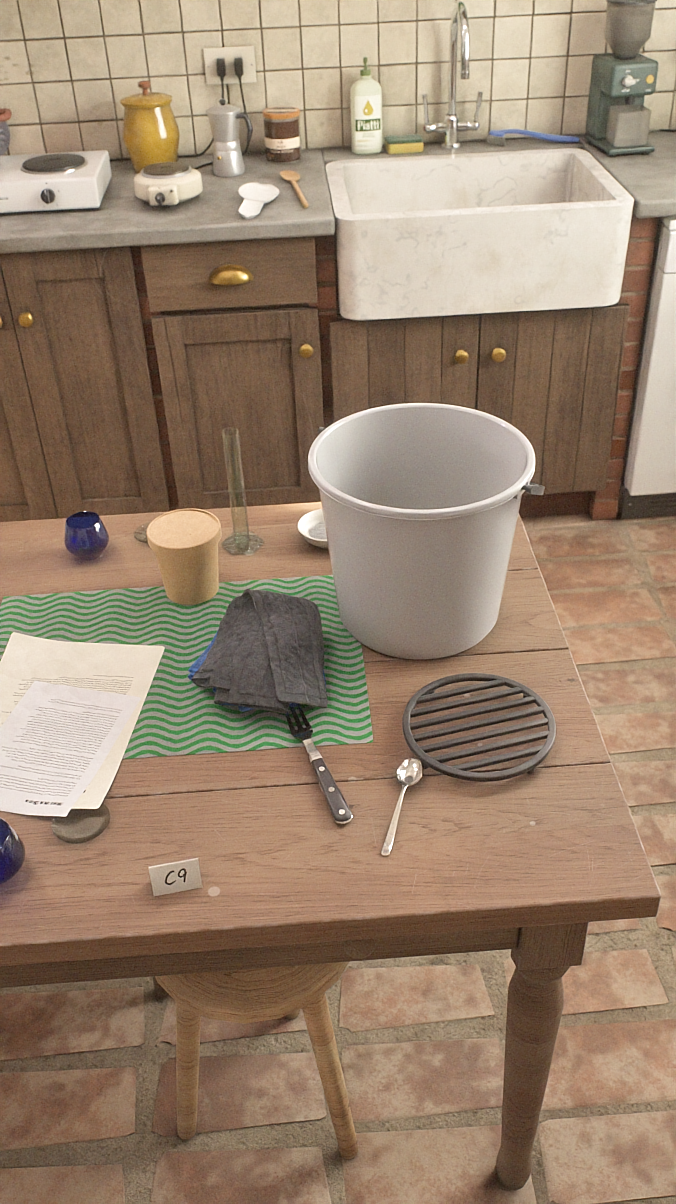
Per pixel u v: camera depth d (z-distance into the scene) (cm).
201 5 268.6
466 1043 176.0
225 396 270.2
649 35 266.4
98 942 105.3
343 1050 175.8
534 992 126.2
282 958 117.7
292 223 241.7
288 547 159.3
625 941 190.9
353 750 124.5
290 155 278.8
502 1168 154.6
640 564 284.5
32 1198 158.5
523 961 120.2
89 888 109.7
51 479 280.3
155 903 107.9
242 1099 169.6
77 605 149.2
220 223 241.4
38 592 152.3
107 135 285.5
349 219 241.2
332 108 285.4
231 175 271.9
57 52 272.9
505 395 274.1
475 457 142.1
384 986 185.0
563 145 285.5
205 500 287.1
